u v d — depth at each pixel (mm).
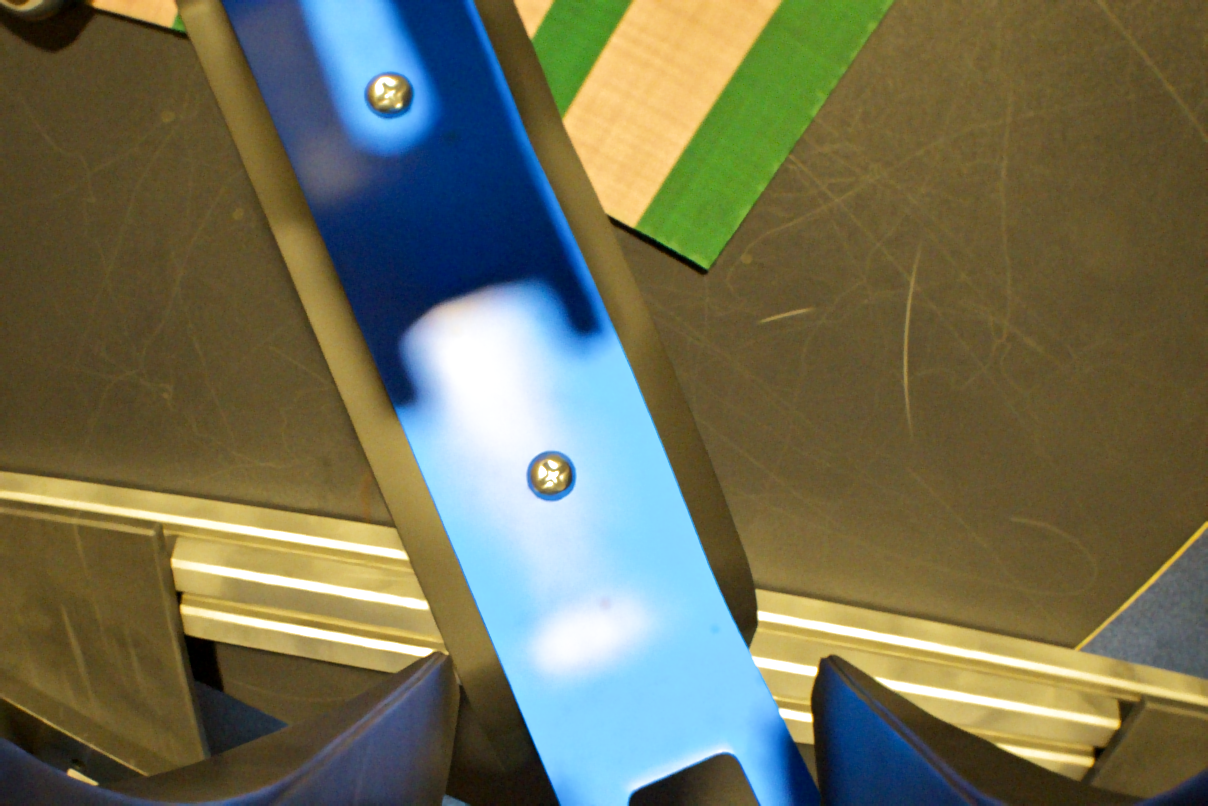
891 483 238
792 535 257
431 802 140
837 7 156
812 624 262
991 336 203
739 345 222
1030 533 237
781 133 180
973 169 175
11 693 306
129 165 215
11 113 207
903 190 185
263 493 283
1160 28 136
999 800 72
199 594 281
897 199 186
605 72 179
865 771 112
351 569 267
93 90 201
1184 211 161
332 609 267
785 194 193
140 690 300
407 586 264
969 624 264
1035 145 166
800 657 252
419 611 261
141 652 287
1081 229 176
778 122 179
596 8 169
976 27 151
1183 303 177
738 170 189
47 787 52
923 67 162
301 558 270
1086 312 190
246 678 343
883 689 116
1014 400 212
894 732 100
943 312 202
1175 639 1248
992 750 89
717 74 174
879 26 159
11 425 281
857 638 261
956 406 218
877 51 163
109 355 257
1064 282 187
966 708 246
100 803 58
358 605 264
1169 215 163
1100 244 176
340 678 333
